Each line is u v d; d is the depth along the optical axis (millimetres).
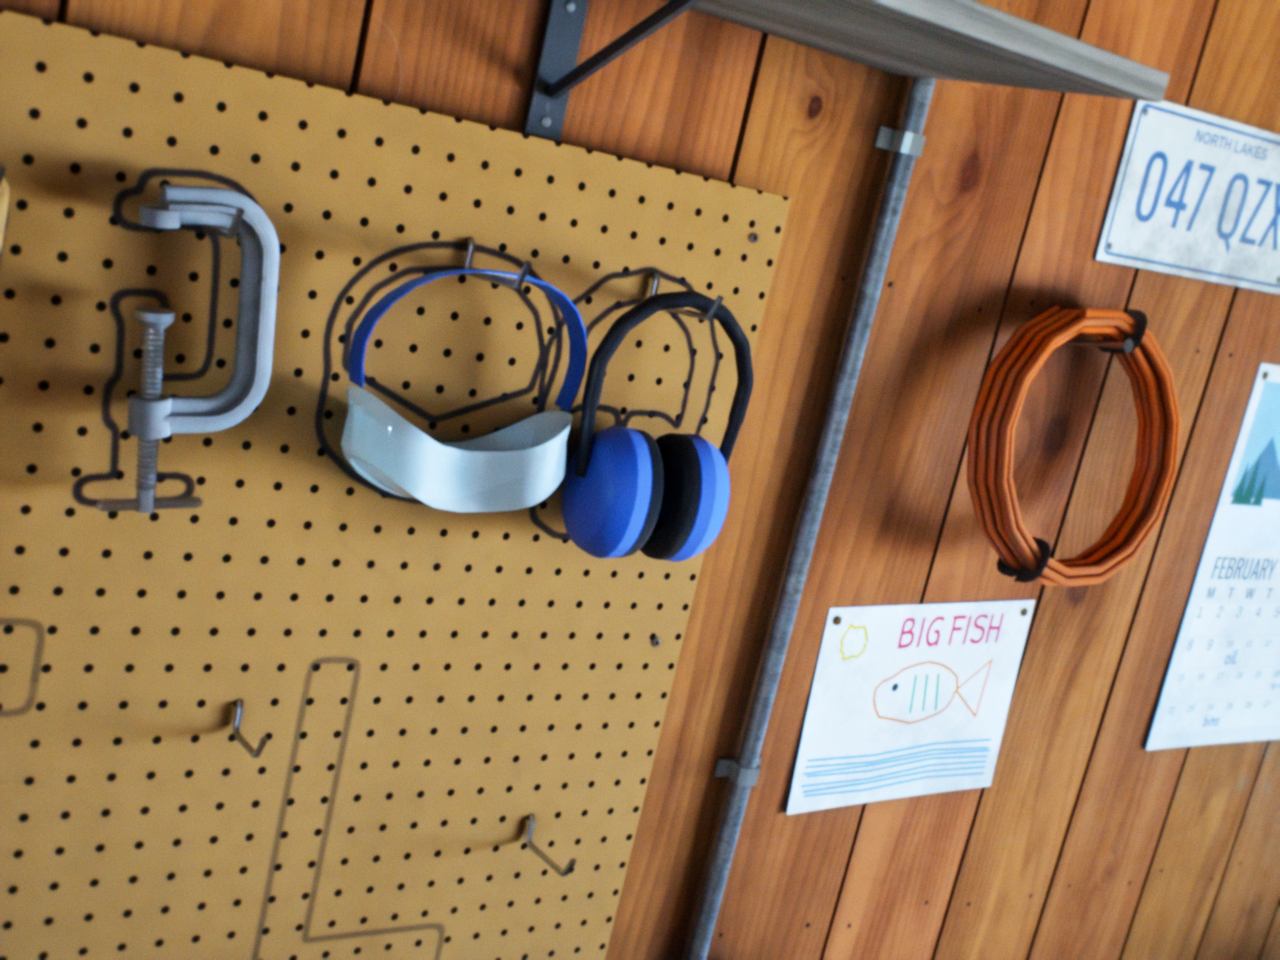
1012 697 1477
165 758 967
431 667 1059
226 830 1008
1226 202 1424
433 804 1096
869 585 1316
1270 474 1603
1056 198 1300
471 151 956
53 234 834
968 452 1276
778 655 1254
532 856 1163
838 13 883
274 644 985
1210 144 1386
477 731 1098
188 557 934
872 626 1333
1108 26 1271
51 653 905
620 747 1179
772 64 1095
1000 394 1269
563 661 1122
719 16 1042
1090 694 1547
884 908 1467
